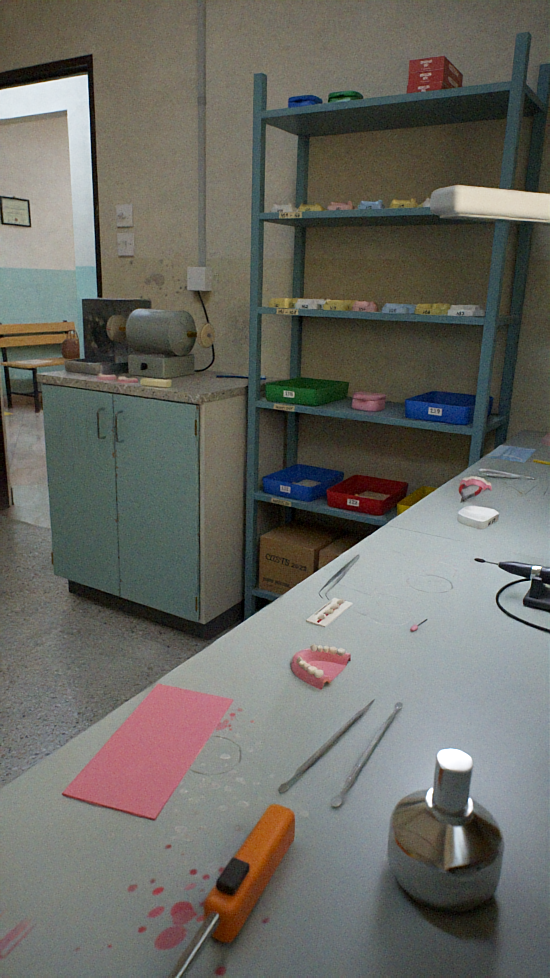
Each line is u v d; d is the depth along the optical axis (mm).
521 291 2033
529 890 494
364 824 550
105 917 464
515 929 463
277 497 2345
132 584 2486
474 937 457
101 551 2533
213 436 2227
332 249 2358
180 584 2360
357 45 2161
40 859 509
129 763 609
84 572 2610
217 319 2670
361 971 432
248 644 821
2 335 6544
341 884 495
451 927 464
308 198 2361
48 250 6893
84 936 450
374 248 2280
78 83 4559
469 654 812
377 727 672
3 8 2877
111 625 2535
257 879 467
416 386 2312
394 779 602
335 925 463
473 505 1375
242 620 2600
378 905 479
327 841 533
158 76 2561
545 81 1880
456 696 727
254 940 451
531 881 501
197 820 550
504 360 2103
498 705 713
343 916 469
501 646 832
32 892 481
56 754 622
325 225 2273
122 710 688
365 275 2317
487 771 615
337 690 732
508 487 1508
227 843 528
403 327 2289
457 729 673
